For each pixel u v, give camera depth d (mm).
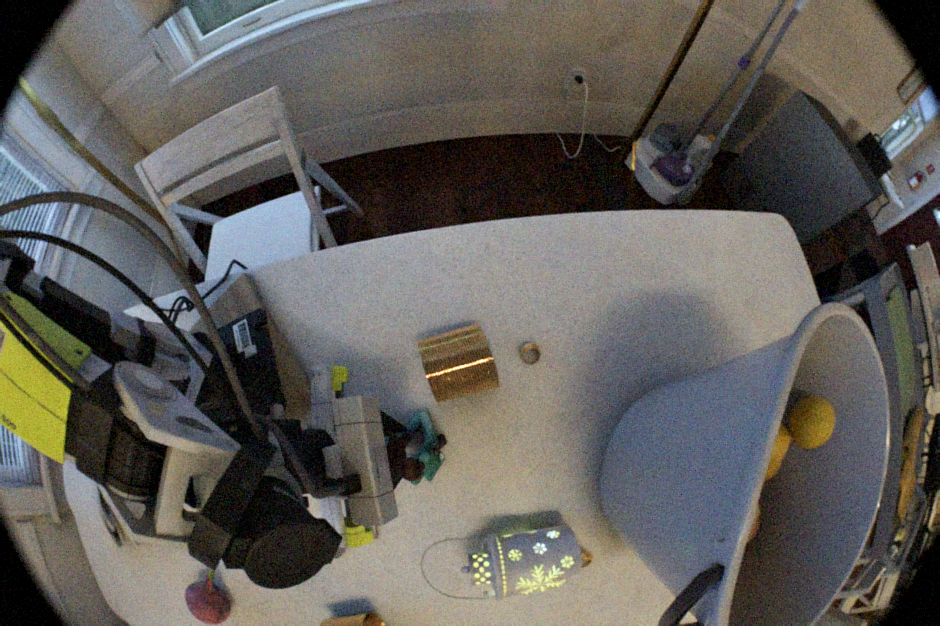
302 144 1162
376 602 261
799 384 203
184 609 203
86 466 61
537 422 330
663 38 800
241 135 478
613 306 368
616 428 317
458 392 288
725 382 173
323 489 145
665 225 406
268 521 110
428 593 269
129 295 759
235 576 249
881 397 103
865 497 88
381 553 282
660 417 235
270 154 540
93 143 430
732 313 373
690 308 372
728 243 407
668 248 395
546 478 313
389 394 334
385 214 1235
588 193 1298
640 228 402
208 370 131
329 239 759
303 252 698
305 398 313
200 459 109
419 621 255
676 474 166
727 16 568
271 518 113
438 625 254
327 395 238
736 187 1266
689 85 1038
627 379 344
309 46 726
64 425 55
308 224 720
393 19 719
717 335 362
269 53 685
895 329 244
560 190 1294
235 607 230
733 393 153
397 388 336
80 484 190
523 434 326
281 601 246
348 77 916
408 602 264
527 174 1312
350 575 270
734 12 541
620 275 380
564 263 381
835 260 1343
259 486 131
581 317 363
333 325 352
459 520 298
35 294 59
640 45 860
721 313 372
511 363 347
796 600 82
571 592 270
